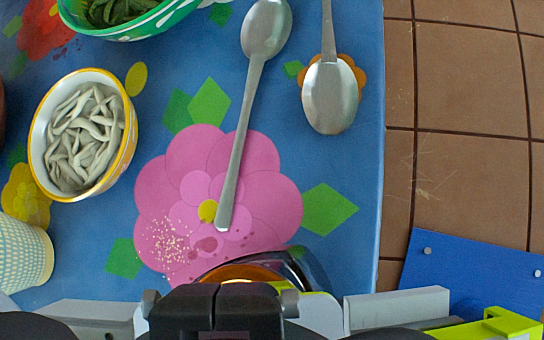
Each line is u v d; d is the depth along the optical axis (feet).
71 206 1.088
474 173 3.161
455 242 3.065
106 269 1.026
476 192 3.131
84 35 1.196
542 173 2.997
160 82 1.083
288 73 1.000
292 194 0.946
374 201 0.900
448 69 3.357
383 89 0.940
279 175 0.961
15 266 0.868
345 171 0.927
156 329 0.201
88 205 1.073
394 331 0.257
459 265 3.024
